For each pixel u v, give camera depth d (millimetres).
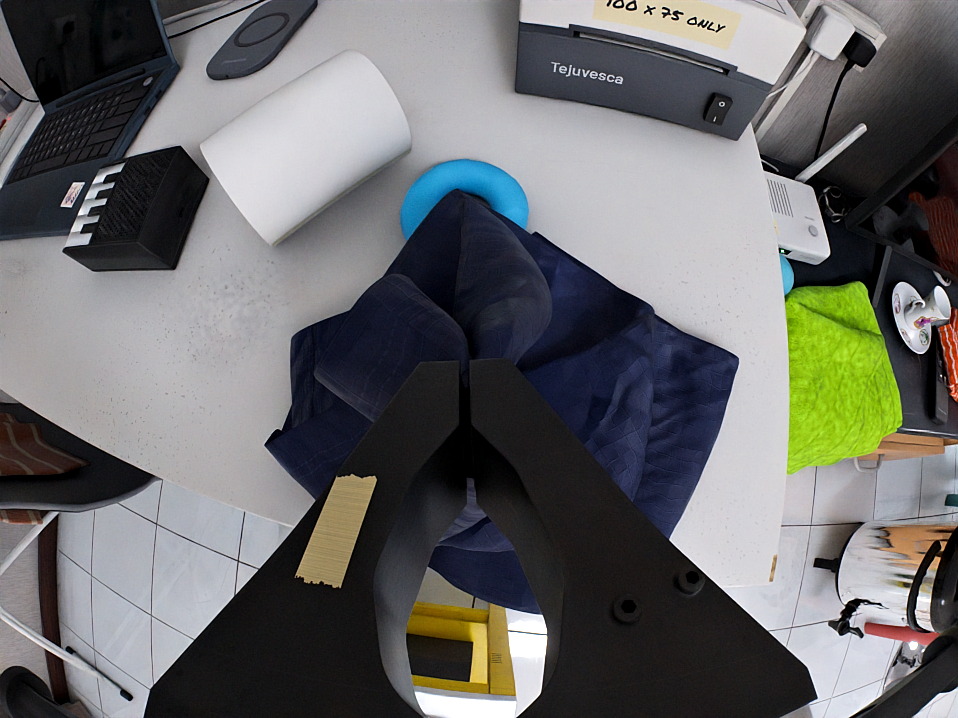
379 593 52
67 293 249
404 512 62
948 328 382
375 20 320
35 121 346
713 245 245
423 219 213
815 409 376
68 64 268
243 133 178
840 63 329
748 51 187
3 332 243
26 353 235
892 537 601
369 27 316
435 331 107
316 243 249
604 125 273
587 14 199
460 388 90
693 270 240
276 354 230
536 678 788
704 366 211
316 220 254
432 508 75
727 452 210
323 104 186
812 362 388
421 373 89
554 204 253
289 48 314
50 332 240
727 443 211
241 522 896
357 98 191
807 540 844
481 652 686
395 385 109
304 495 208
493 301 130
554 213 251
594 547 53
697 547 196
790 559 834
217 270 247
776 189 454
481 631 699
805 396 380
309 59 306
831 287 431
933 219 317
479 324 117
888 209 347
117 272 251
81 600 797
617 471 184
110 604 805
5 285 258
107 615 793
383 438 73
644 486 200
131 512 893
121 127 281
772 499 201
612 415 190
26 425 373
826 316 420
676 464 199
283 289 241
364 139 204
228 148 176
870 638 723
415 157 266
